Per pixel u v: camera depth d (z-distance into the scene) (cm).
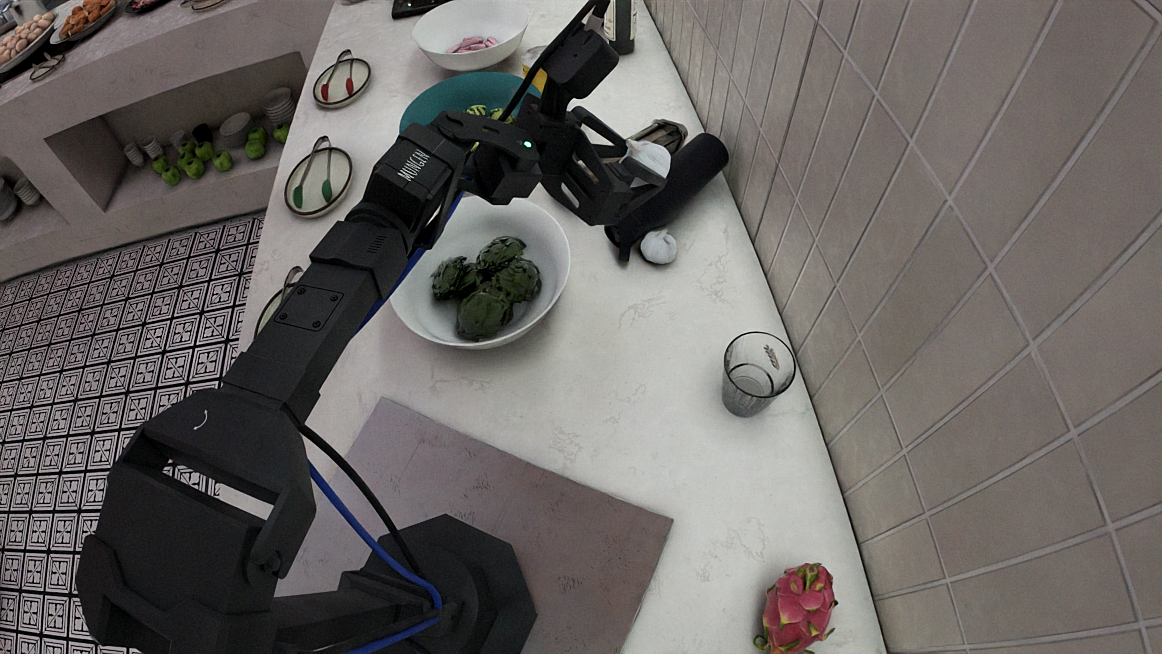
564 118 42.4
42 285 197.6
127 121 189.6
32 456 153.8
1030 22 26.5
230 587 18.2
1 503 142.6
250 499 64.3
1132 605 23.1
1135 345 23.5
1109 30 21.1
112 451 157.1
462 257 75.0
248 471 21.3
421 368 74.3
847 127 52.0
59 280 198.7
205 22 138.0
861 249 53.9
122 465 20.2
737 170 86.1
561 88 40.4
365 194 32.7
